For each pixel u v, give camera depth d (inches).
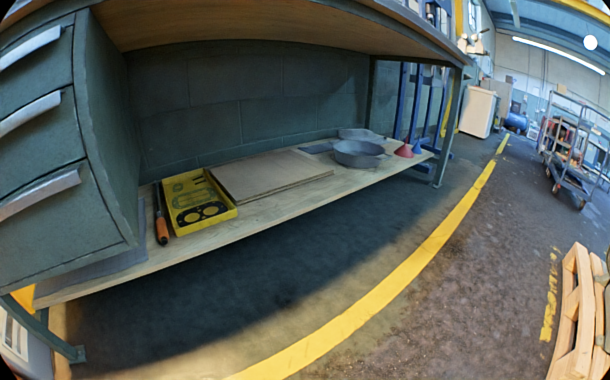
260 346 17.92
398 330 19.34
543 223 33.57
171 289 22.92
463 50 29.94
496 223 35.51
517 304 18.20
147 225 22.75
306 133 53.26
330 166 39.25
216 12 15.34
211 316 20.52
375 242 32.81
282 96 44.55
